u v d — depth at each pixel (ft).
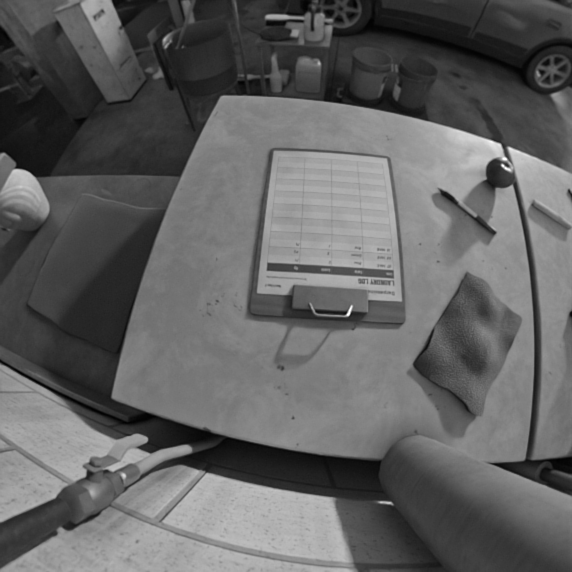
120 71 6.134
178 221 1.474
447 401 1.134
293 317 1.282
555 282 1.280
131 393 1.199
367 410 1.148
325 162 1.546
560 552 0.216
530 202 1.457
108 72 5.967
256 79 7.050
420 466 0.772
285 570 0.544
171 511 0.733
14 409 0.990
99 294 1.979
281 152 1.581
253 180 1.536
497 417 1.086
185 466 1.152
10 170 0.577
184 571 0.464
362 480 1.352
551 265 1.314
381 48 7.648
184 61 4.571
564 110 6.930
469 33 6.307
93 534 0.480
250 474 1.242
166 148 6.279
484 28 5.898
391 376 1.188
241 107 1.754
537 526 0.288
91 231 2.168
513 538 0.304
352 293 1.284
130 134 6.585
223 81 5.322
